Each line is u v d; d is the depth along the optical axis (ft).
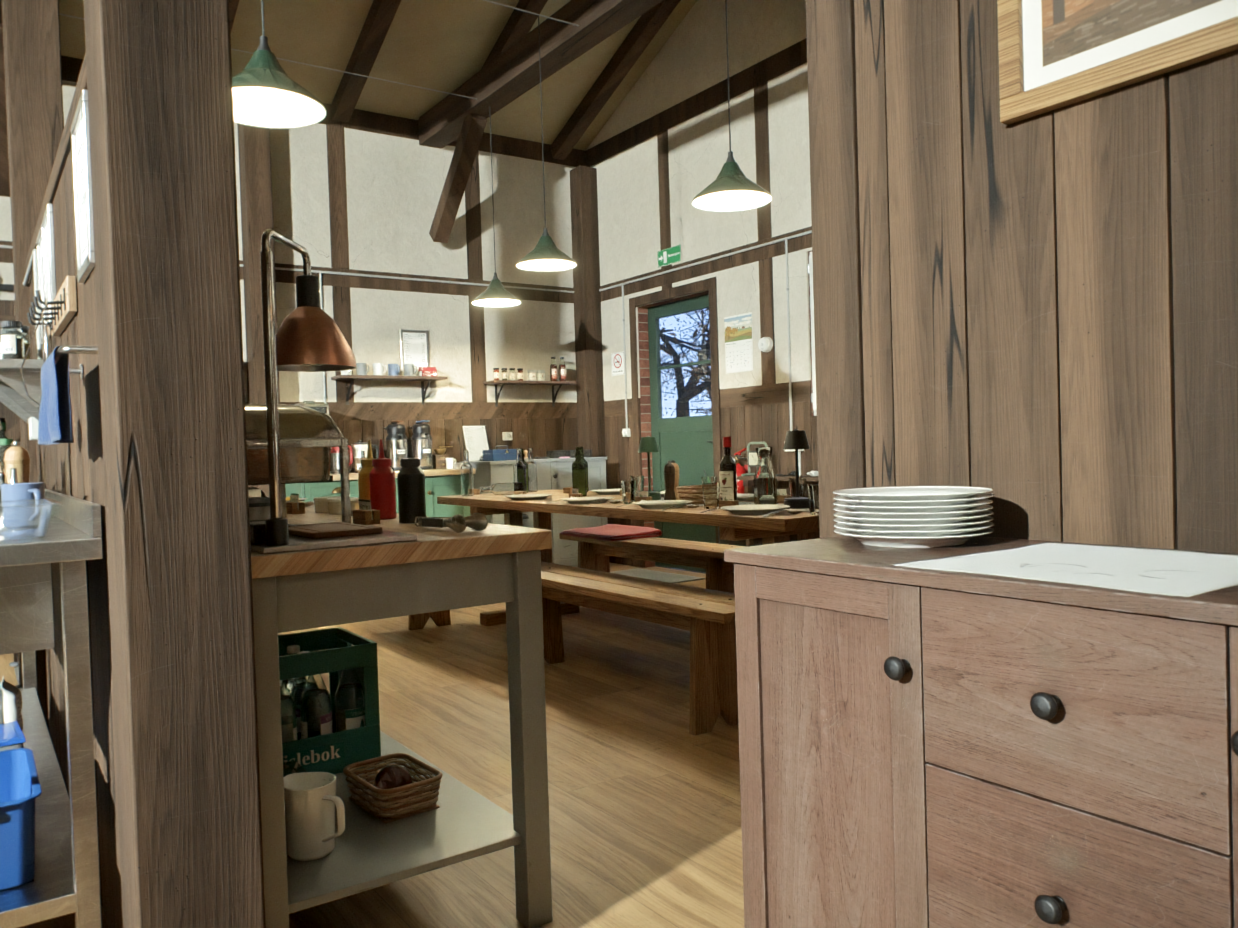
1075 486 5.273
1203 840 3.382
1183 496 4.812
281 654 8.752
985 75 5.637
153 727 4.525
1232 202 4.577
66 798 7.238
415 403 24.681
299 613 5.793
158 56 4.539
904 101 6.121
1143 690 3.536
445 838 6.668
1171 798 3.467
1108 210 5.065
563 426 27.279
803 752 5.044
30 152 11.710
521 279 26.484
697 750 10.417
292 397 22.875
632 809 8.786
